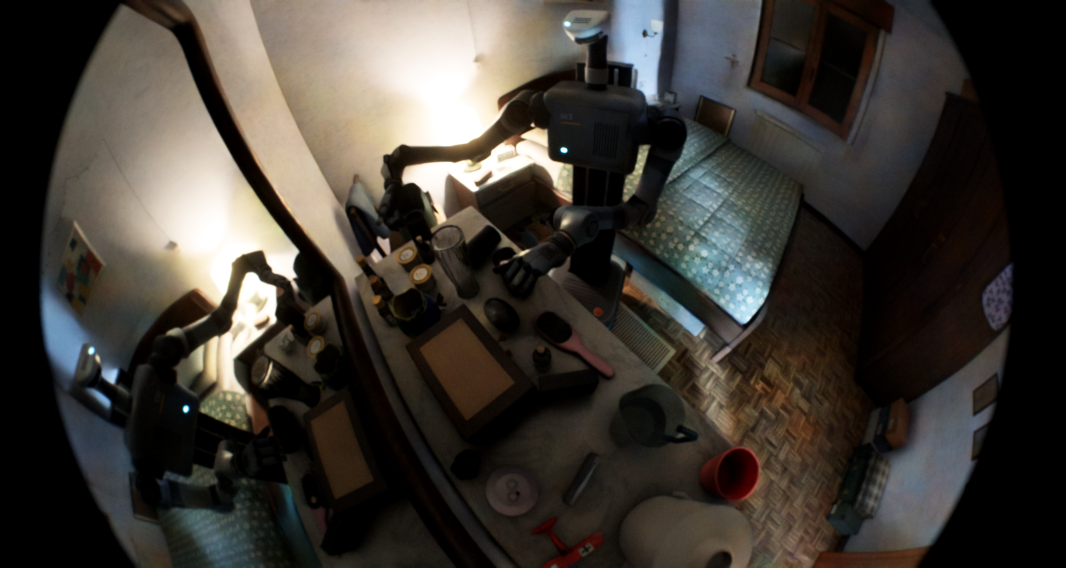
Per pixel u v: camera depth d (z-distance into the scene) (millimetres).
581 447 484
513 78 1646
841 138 1339
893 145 753
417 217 818
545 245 602
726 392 1218
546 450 488
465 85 1486
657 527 251
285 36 647
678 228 1225
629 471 439
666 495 392
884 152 891
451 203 2015
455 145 904
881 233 1190
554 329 634
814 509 590
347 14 781
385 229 1260
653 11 1817
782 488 775
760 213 1255
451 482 493
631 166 737
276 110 662
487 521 401
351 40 896
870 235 1386
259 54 526
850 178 1406
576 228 601
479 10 1171
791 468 825
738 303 1040
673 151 645
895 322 677
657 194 767
